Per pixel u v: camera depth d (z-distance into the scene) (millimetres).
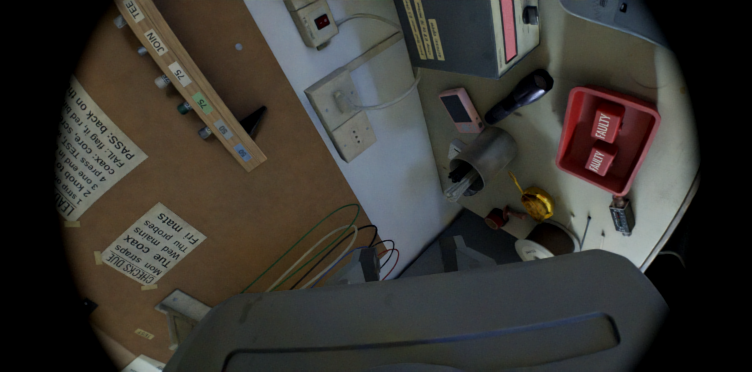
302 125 498
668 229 361
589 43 309
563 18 314
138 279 420
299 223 585
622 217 398
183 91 306
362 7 489
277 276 609
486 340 93
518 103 420
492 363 84
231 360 104
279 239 571
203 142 409
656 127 279
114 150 336
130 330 441
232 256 519
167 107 360
